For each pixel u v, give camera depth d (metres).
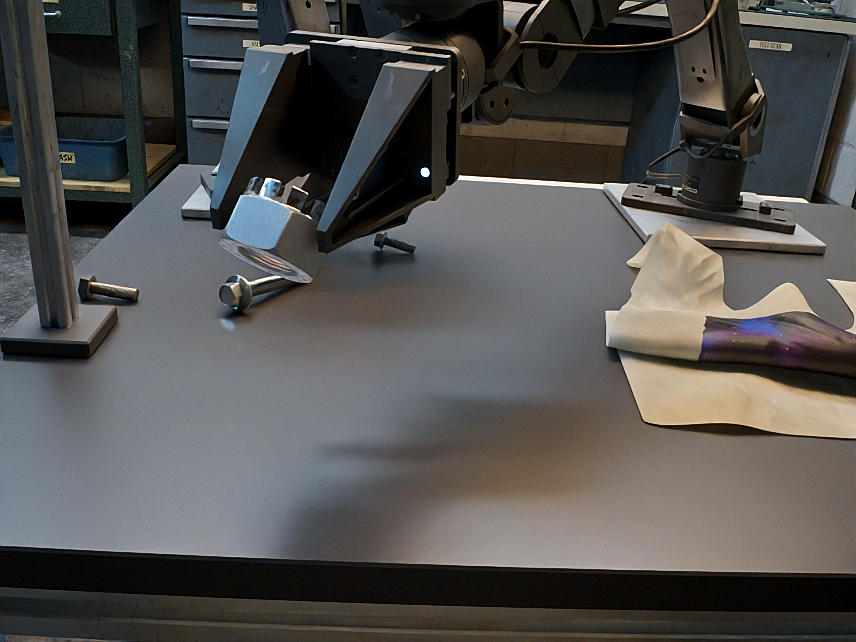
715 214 0.874
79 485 0.407
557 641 0.410
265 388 0.508
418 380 0.532
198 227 0.774
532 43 0.506
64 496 0.398
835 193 2.852
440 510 0.410
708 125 0.826
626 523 0.411
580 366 0.566
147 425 0.461
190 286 0.645
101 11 2.515
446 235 0.803
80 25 2.531
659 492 0.437
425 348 0.575
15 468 0.415
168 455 0.436
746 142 0.830
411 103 0.368
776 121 2.769
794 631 0.418
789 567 0.387
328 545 0.380
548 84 0.546
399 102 0.368
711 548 0.397
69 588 0.372
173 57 3.167
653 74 3.059
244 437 0.457
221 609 0.406
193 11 2.571
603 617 0.403
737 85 0.790
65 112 3.320
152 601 0.390
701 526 0.412
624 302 0.678
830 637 0.417
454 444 0.466
